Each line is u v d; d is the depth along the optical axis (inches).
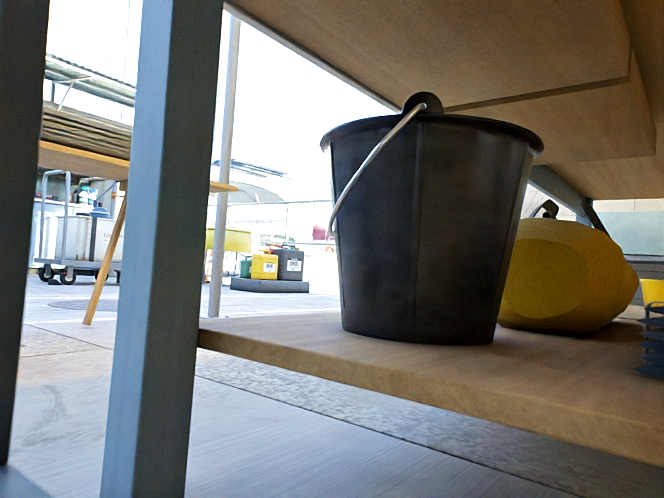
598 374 18.20
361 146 23.26
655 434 11.95
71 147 60.59
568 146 49.95
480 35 28.40
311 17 27.62
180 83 21.68
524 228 32.27
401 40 29.60
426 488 26.55
